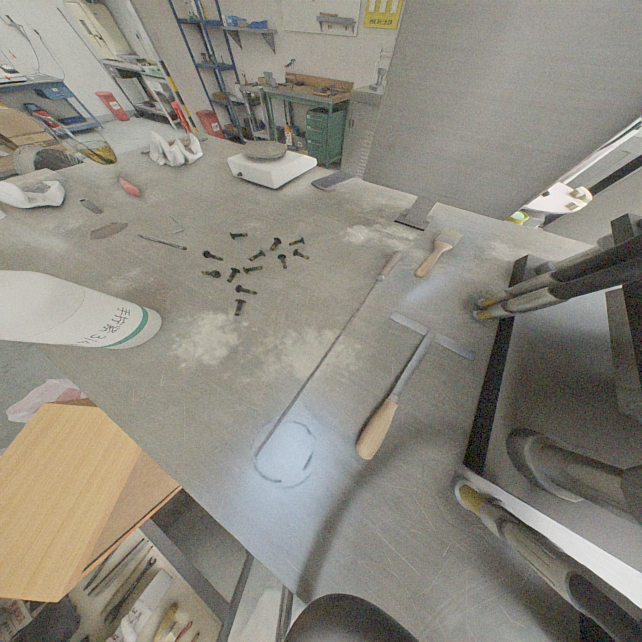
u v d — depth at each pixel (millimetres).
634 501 105
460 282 318
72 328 167
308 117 2291
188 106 2767
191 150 545
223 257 332
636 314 153
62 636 510
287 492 172
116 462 455
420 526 163
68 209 392
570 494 146
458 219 421
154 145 471
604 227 1478
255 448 188
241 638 706
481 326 273
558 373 216
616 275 147
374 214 420
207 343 246
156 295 284
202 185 463
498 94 198
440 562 153
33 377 1166
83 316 170
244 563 725
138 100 3839
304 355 241
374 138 286
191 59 2512
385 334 261
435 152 264
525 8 156
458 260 348
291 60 2148
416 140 263
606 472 125
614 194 1616
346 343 252
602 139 190
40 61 2875
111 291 285
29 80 2714
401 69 216
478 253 360
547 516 153
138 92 3778
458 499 169
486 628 137
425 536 160
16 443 468
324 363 237
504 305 238
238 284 300
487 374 232
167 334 251
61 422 494
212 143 609
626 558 141
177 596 579
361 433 191
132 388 214
